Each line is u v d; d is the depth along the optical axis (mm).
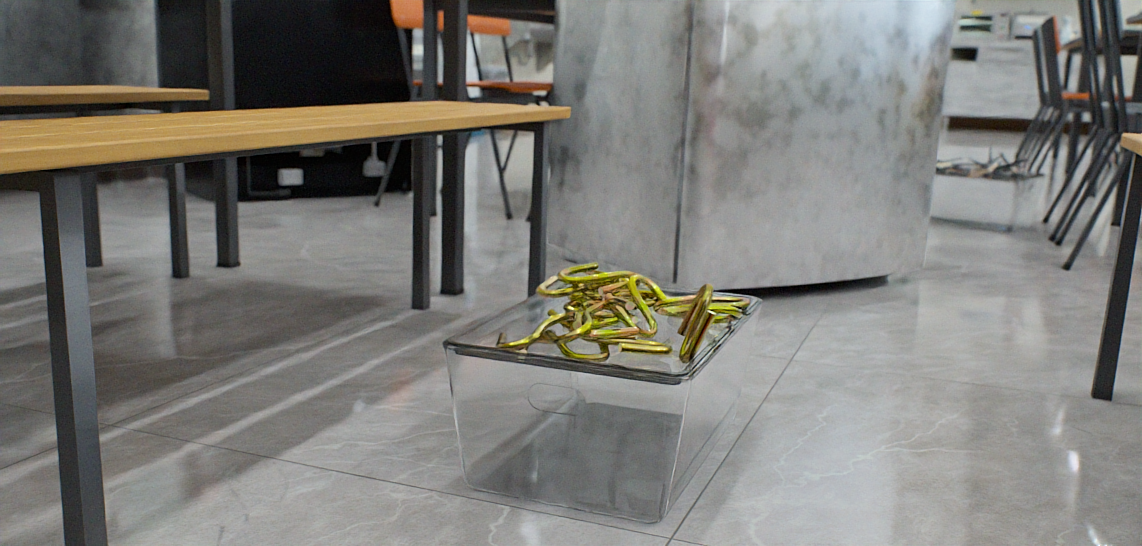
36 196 3626
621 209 2453
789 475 1334
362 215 3418
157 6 3901
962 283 2601
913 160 2462
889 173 2418
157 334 1907
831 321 2163
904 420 1559
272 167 3782
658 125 2297
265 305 2152
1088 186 3159
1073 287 2593
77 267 971
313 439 1408
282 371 1707
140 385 1613
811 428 1512
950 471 1364
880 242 2454
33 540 1095
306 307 2146
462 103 2085
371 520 1167
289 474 1288
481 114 1694
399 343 1896
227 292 2259
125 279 2356
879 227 2439
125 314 2044
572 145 2620
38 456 1321
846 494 1279
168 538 1109
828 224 2349
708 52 2146
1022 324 2188
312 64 3646
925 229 2558
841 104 2288
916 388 1720
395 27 3790
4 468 1280
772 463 1373
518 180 4568
